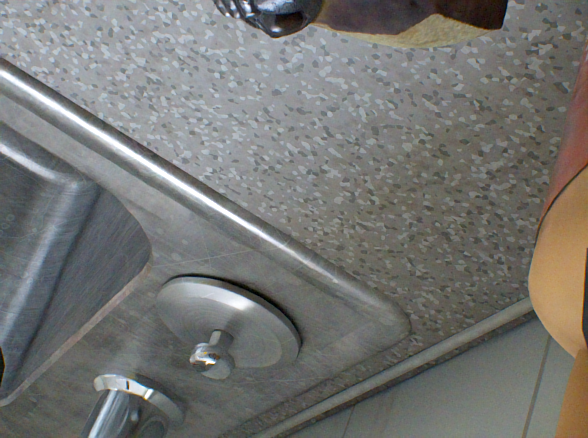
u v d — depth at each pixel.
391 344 0.483
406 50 0.347
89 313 0.583
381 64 0.356
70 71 0.413
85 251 0.700
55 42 0.402
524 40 0.327
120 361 0.593
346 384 0.534
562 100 0.341
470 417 0.440
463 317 0.455
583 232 0.198
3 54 0.418
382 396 0.526
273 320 0.492
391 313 0.464
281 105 0.388
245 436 0.623
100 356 0.597
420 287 0.448
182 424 0.633
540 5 0.315
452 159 0.381
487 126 0.362
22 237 0.789
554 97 0.341
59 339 0.629
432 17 0.246
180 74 0.393
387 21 0.247
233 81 0.387
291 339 0.500
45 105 0.428
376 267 0.447
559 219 0.210
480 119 0.360
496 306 0.441
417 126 0.373
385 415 0.511
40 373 0.648
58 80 0.419
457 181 0.389
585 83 0.234
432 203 0.403
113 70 0.404
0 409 0.720
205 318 0.505
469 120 0.363
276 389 0.553
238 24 0.363
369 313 0.468
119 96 0.415
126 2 0.372
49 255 0.778
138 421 0.591
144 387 0.595
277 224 0.447
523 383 0.419
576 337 0.223
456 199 0.397
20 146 0.795
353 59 0.358
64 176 0.805
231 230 0.453
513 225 0.397
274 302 0.490
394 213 0.415
